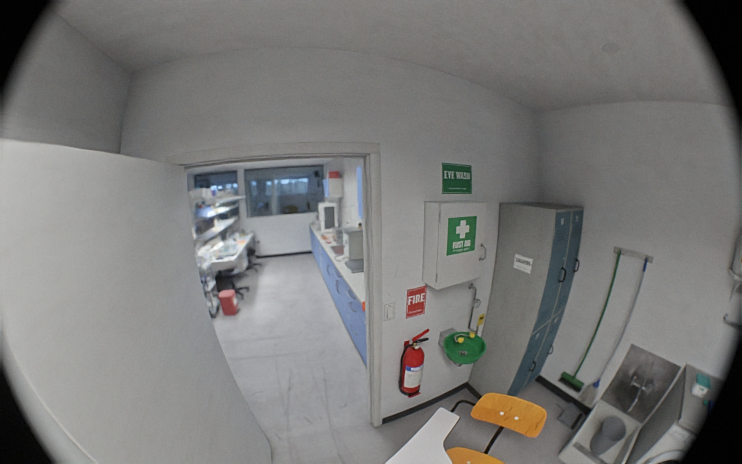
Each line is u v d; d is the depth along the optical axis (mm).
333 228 4105
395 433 1357
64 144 230
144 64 531
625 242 887
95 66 258
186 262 772
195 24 466
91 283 229
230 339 2516
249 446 803
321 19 657
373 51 944
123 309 331
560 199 1456
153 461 168
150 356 389
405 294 1273
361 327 2114
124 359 274
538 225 1135
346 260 3093
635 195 780
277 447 1151
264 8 521
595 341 1050
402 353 1228
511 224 1343
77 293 176
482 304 1558
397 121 1084
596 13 238
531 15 450
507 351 1343
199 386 612
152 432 239
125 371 259
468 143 1262
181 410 425
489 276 1525
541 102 1262
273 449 1123
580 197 1264
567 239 1148
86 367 136
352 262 2848
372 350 1271
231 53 740
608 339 931
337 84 949
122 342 289
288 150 924
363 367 2213
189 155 766
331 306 3602
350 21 687
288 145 919
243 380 1849
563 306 1355
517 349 1255
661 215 571
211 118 782
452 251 1149
